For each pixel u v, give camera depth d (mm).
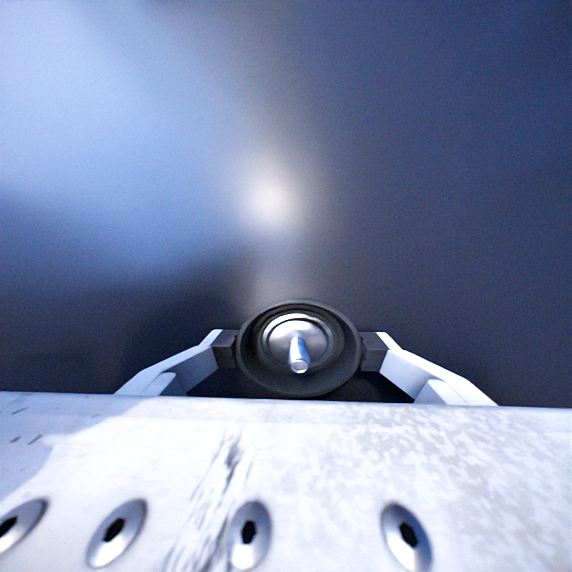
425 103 112
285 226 109
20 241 112
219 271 108
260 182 111
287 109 114
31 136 117
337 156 111
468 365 100
